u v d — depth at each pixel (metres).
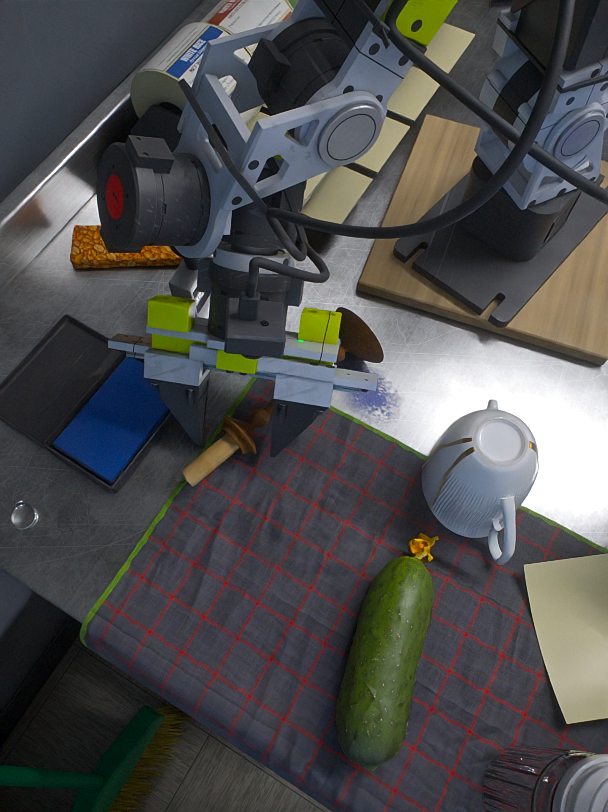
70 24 0.599
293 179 0.400
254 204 0.437
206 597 0.508
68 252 0.646
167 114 0.598
